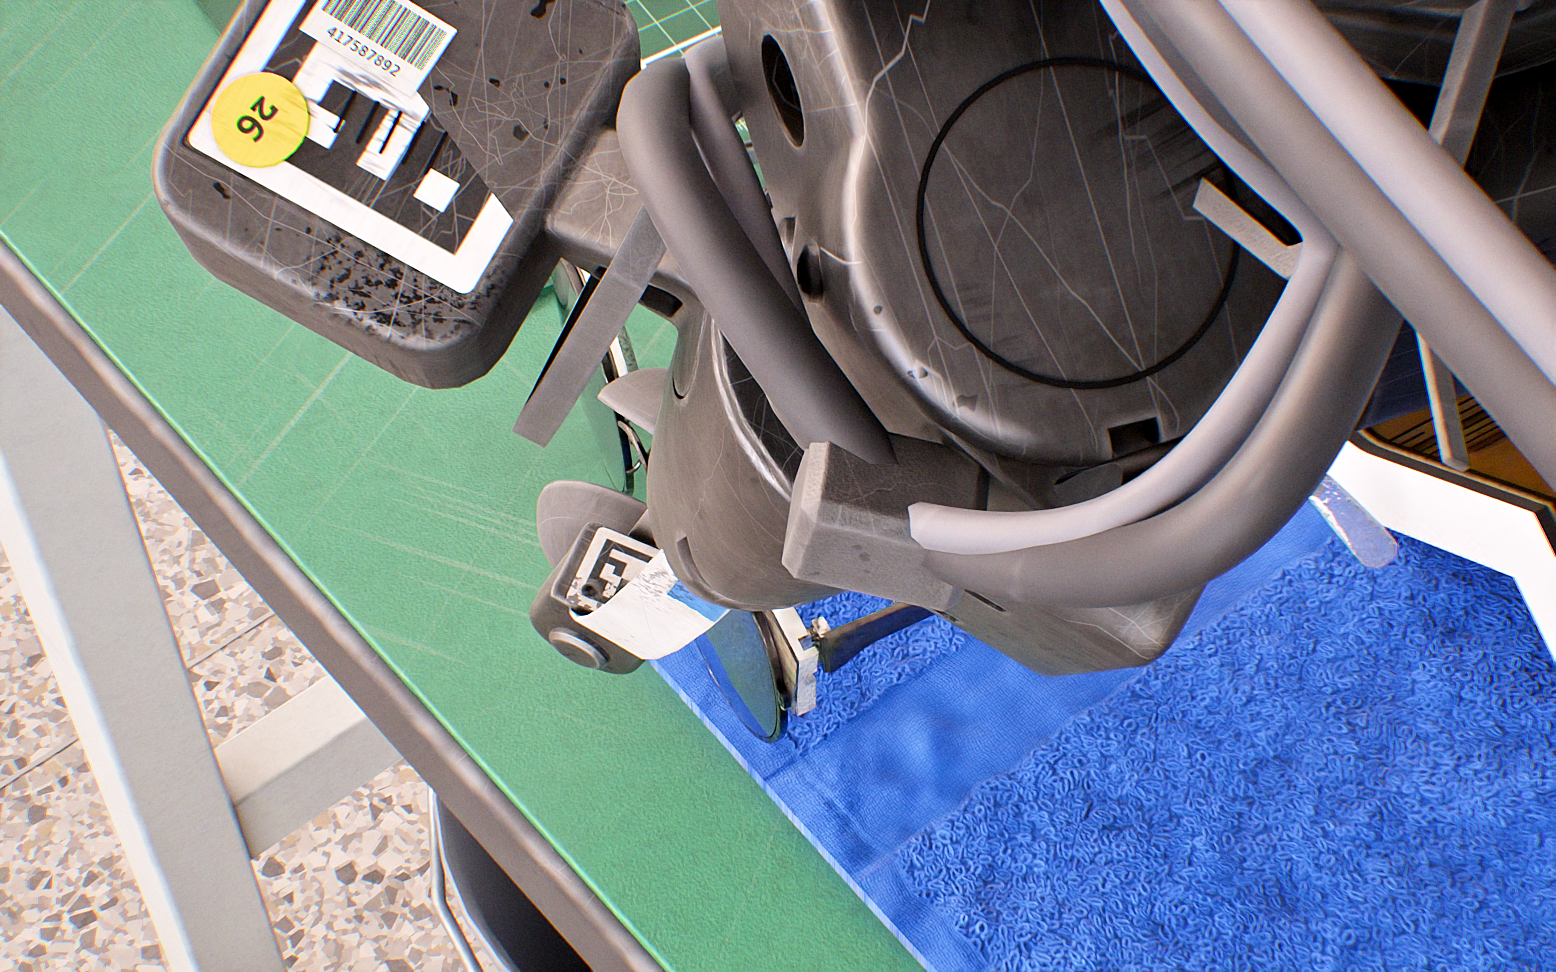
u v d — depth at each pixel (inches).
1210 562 10.18
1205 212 11.05
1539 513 21.51
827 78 11.11
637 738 23.06
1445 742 22.61
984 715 22.89
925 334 10.90
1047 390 10.96
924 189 10.94
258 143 14.24
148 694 44.22
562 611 20.97
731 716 22.96
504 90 14.33
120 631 42.82
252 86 14.29
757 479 13.64
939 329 10.91
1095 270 11.04
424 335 14.10
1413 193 7.13
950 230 10.95
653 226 13.31
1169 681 23.03
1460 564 23.62
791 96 12.06
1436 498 22.65
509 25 14.39
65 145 27.19
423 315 14.11
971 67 11.03
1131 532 10.36
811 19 11.06
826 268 11.28
